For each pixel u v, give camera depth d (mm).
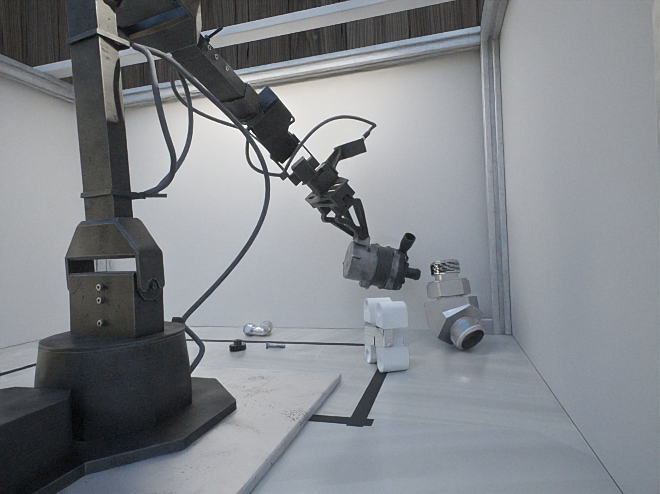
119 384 342
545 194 436
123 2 386
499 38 734
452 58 789
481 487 278
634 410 242
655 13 139
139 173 992
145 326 375
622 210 246
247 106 580
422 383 491
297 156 878
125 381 344
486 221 771
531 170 503
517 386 469
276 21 718
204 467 299
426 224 802
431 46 771
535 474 291
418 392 462
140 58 821
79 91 387
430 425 376
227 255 925
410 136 811
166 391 369
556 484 278
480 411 403
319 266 863
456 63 787
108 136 376
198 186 946
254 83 894
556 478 285
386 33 1160
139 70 1412
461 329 620
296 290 878
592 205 296
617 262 256
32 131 868
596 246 292
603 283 281
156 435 335
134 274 367
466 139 781
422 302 804
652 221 210
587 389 326
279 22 716
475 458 315
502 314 742
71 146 956
